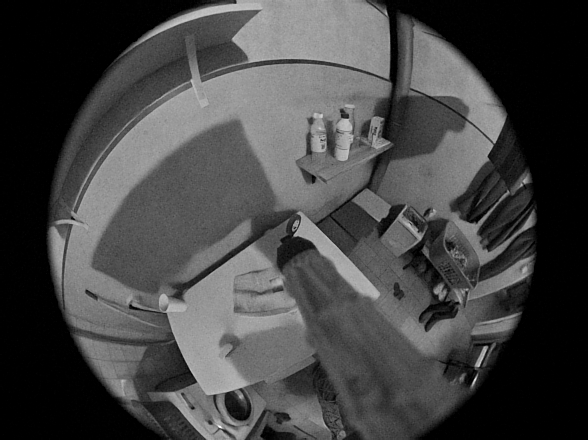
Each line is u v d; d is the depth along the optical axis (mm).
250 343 421
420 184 860
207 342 417
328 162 560
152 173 252
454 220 657
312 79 314
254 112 334
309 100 389
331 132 579
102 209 146
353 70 315
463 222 567
